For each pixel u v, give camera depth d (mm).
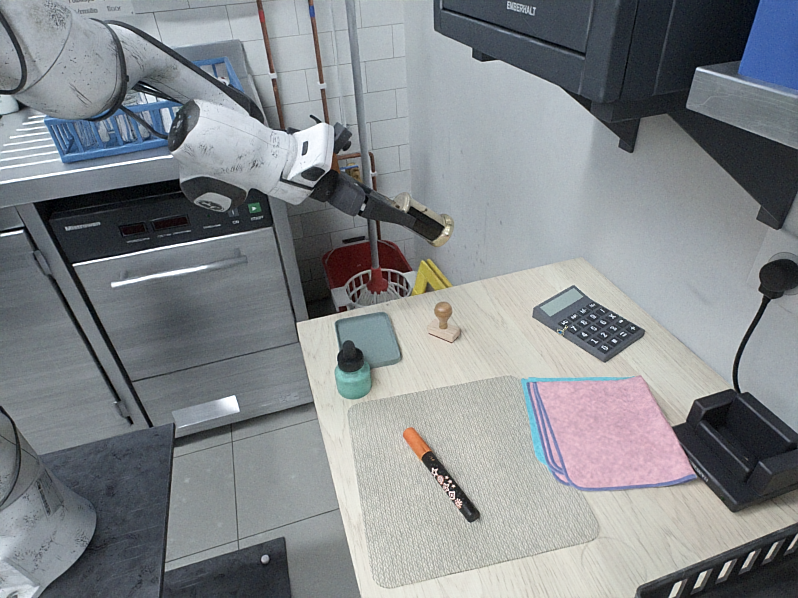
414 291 1318
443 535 557
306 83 1694
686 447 609
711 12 375
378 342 817
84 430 1403
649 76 389
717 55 396
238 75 1604
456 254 1683
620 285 901
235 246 1267
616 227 877
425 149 1750
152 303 1285
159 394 1450
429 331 823
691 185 705
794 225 579
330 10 1576
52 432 1375
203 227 1216
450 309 786
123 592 671
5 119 1390
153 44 626
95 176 1056
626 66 379
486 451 640
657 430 630
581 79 405
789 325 612
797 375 616
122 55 563
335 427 689
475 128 1330
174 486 1486
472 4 553
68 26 507
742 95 288
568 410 676
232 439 1611
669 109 453
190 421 1545
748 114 287
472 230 1504
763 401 670
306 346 823
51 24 492
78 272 1187
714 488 574
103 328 1303
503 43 505
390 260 2043
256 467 1523
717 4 372
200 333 1375
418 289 1296
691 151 692
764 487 544
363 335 832
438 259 1883
